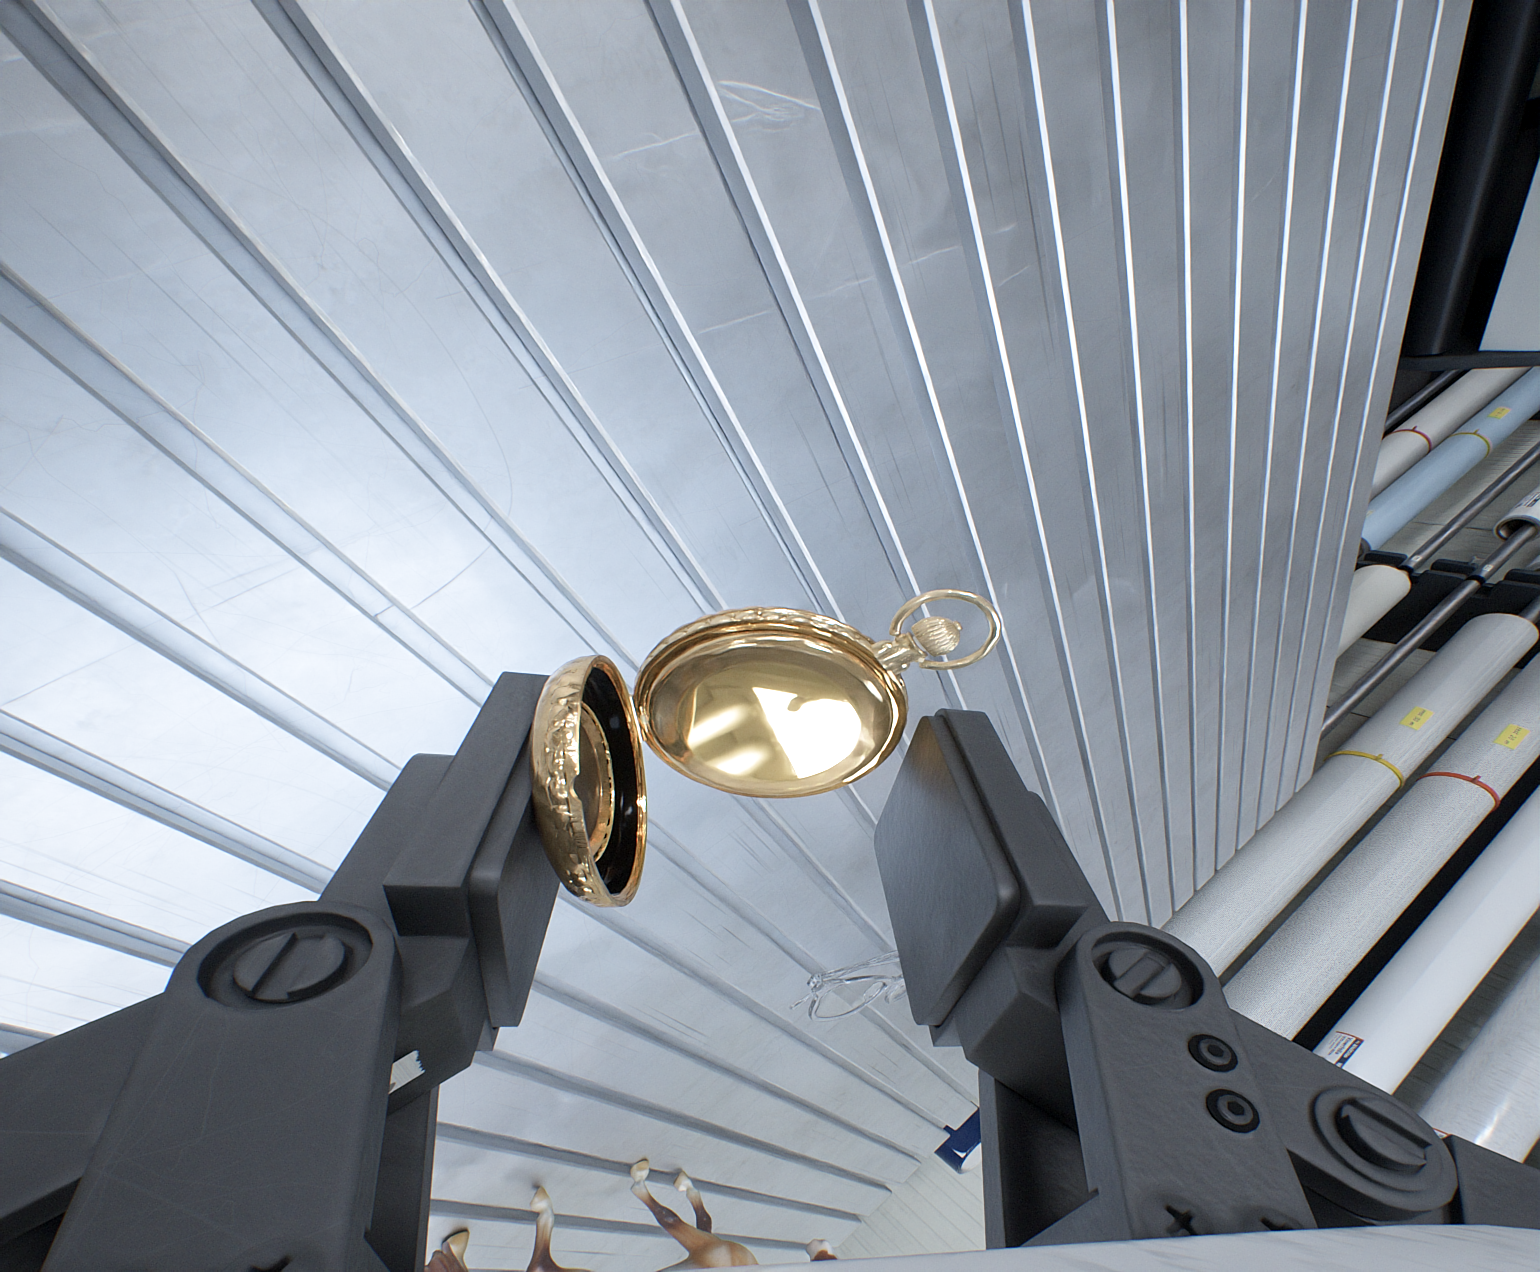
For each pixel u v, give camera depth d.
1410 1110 0.063
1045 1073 0.070
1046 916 0.068
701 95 0.227
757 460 0.293
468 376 0.222
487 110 0.196
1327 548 0.689
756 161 0.241
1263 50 0.348
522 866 0.069
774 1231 0.682
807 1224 0.724
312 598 0.225
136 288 0.174
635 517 0.286
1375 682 1.730
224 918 0.255
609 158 0.217
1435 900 1.540
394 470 0.222
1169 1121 0.052
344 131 0.182
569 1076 0.421
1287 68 0.363
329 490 0.215
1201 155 0.357
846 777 0.102
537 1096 0.396
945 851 0.083
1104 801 0.660
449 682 0.262
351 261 0.194
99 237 0.167
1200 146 0.354
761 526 0.308
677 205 0.233
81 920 0.238
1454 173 0.554
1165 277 0.382
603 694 0.092
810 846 0.434
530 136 0.204
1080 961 0.064
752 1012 0.487
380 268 0.198
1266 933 1.628
